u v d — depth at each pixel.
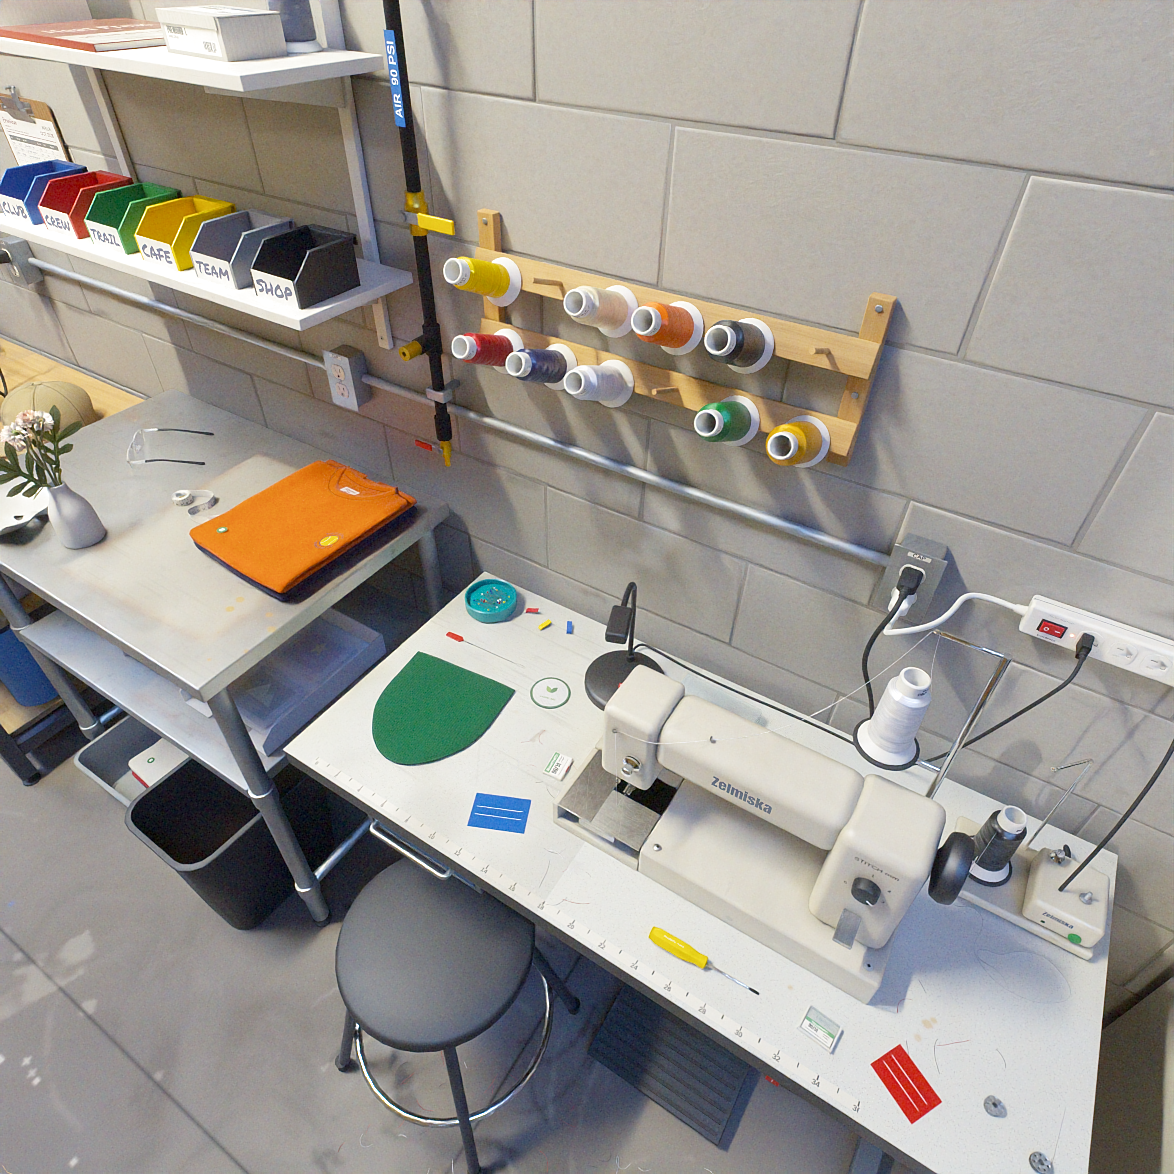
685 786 1.154
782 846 1.082
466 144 1.088
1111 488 0.888
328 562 1.356
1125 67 0.683
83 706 1.946
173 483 1.582
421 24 1.022
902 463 1.006
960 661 1.132
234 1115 1.501
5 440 1.283
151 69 0.975
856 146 0.832
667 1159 1.462
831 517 1.111
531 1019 1.643
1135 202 0.732
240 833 1.548
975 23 0.721
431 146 1.121
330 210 1.304
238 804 1.843
